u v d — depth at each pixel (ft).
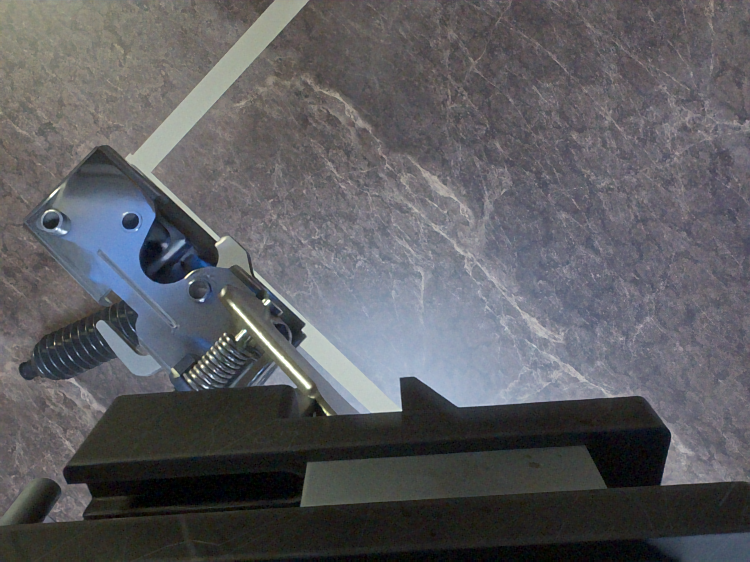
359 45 1.590
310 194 1.625
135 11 1.597
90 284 0.592
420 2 1.578
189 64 1.605
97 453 0.248
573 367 1.647
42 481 0.255
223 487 0.264
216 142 1.620
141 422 0.266
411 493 0.222
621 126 1.591
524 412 0.251
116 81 1.613
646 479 0.249
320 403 0.348
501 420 0.247
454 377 1.657
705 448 1.656
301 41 1.593
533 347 1.645
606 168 1.601
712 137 1.588
